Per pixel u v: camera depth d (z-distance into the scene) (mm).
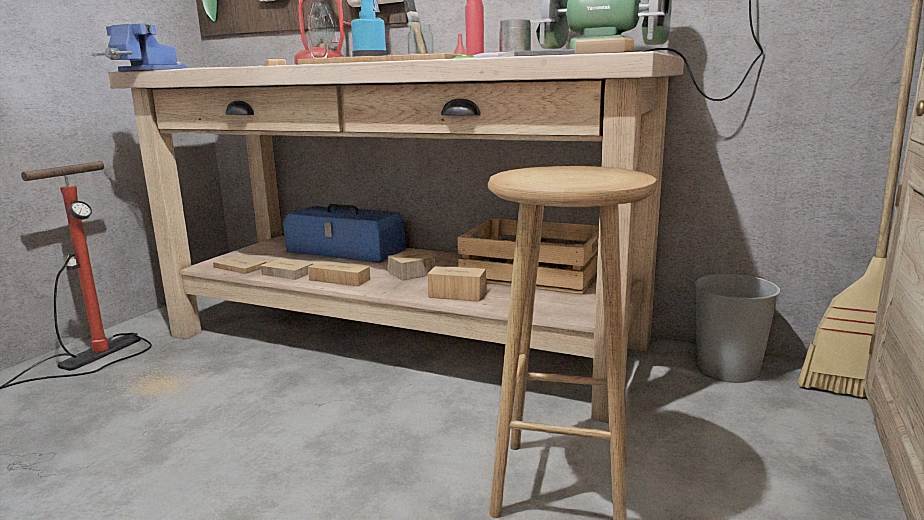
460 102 1500
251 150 2405
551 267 1843
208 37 2497
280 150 2501
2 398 1769
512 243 1797
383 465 1420
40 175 1804
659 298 2031
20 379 1882
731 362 1740
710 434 1511
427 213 2301
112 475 1407
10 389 1821
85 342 2143
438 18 2084
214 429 1585
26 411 1695
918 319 1194
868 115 1667
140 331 2227
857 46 1636
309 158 2453
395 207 2351
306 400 1718
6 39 1865
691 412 1611
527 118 1456
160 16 2335
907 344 1248
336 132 1699
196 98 1851
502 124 1485
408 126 1589
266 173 2424
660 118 1767
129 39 1772
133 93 1936
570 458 1430
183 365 1950
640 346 1973
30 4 1916
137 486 1367
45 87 1981
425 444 1498
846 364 1655
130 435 1567
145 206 2356
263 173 2411
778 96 1741
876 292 1611
